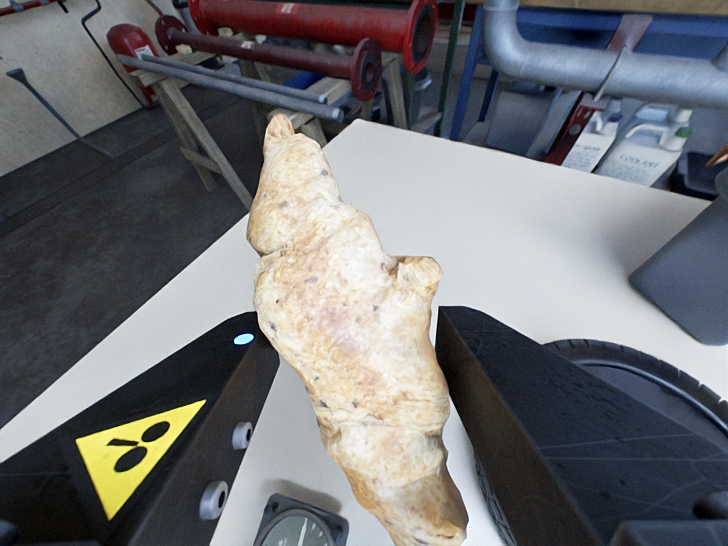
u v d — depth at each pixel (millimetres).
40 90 2118
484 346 77
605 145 1071
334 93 875
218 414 60
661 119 1088
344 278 86
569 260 304
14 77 1922
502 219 348
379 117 1731
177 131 1394
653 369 193
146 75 1101
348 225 89
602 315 266
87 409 59
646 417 54
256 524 199
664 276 245
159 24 1180
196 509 51
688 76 520
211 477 56
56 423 252
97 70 2322
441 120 1764
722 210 194
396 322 83
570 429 51
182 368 71
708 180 1192
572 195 361
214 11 1274
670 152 971
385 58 1017
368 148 466
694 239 215
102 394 263
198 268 345
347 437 79
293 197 90
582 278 290
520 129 1329
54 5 2003
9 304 1392
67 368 1163
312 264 86
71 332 1264
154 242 1561
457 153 436
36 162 2219
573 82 615
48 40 2048
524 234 331
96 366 281
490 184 388
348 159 453
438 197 381
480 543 184
